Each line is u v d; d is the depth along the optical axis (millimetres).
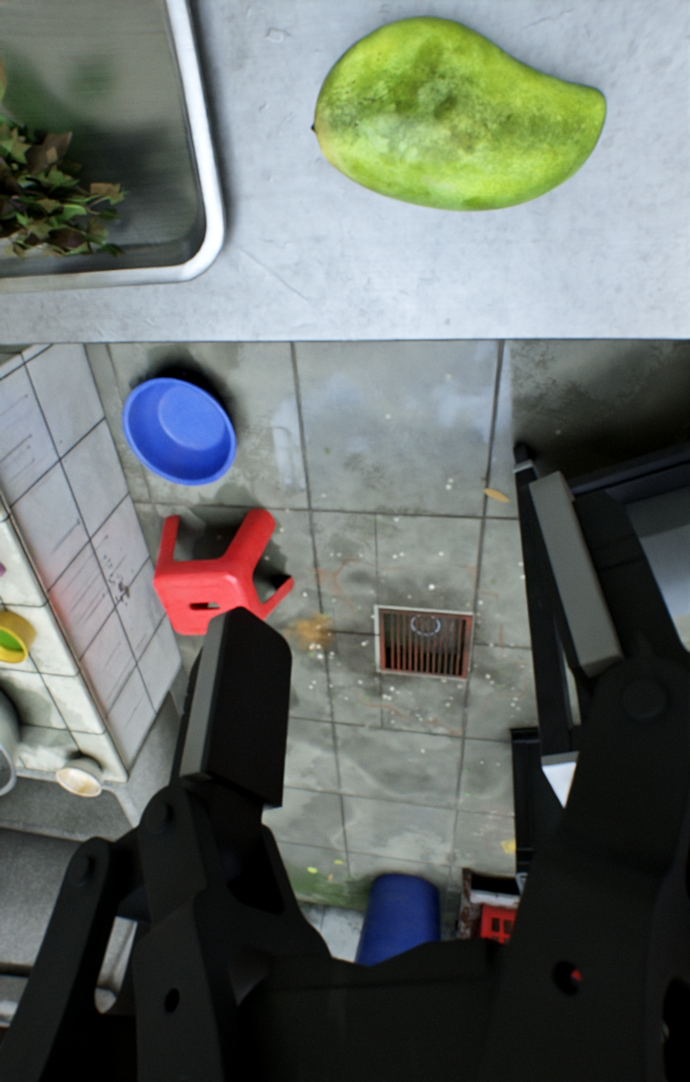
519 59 322
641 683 72
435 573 1506
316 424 1321
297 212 384
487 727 1818
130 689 1588
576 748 695
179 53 330
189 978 80
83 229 396
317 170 368
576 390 1176
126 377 1339
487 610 1546
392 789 2104
